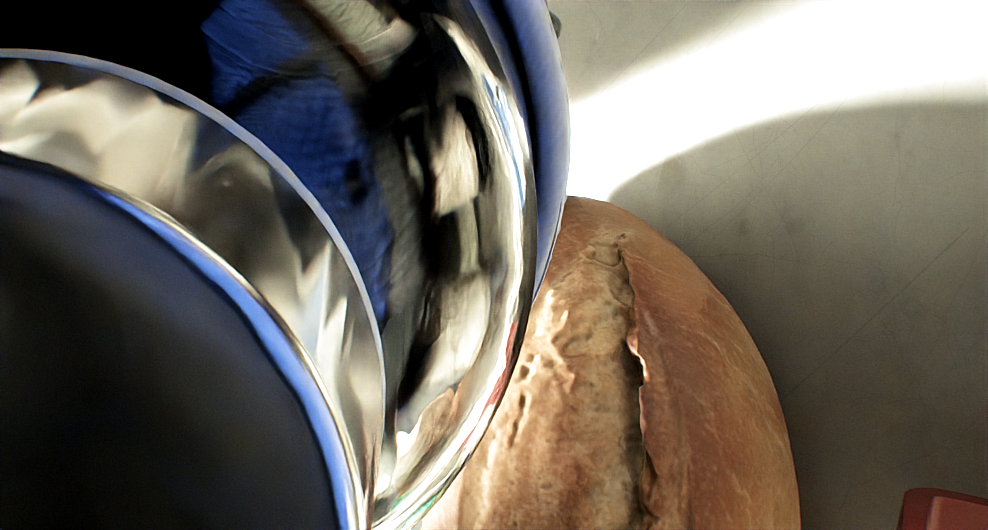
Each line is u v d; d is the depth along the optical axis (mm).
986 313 458
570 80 472
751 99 461
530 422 415
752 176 465
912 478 471
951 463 468
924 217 457
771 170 464
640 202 474
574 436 412
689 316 426
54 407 89
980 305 457
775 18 456
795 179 463
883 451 471
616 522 412
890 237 460
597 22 467
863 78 453
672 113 467
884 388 468
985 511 443
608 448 413
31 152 86
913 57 449
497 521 416
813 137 459
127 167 89
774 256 468
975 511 443
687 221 472
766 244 468
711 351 422
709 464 411
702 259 473
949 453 467
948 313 460
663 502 409
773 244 468
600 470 411
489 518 417
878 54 451
